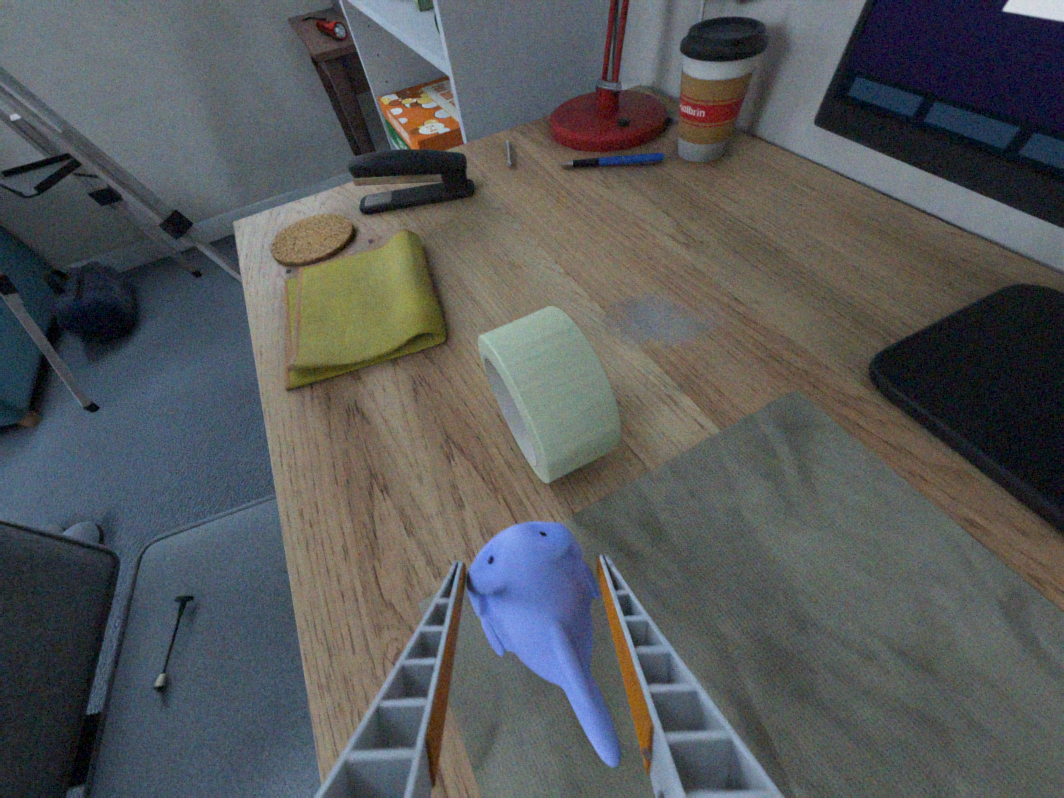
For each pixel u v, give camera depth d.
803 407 0.312
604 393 0.232
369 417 0.348
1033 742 0.197
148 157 1.671
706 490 0.283
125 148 1.624
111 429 1.344
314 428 0.347
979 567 0.241
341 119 1.768
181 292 1.746
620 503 0.283
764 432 0.304
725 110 0.480
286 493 0.314
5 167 1.517
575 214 0.492
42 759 0.418
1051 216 0.241
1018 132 0.240
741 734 0.209
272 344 0.412
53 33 1.368
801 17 0.464
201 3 1.466
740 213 0.461
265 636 0.512
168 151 1.685
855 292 0.376
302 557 0.284
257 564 0.552
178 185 1.772
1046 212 0.242
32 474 1.270
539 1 0.621
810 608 0.237
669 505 0.279
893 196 0.460
